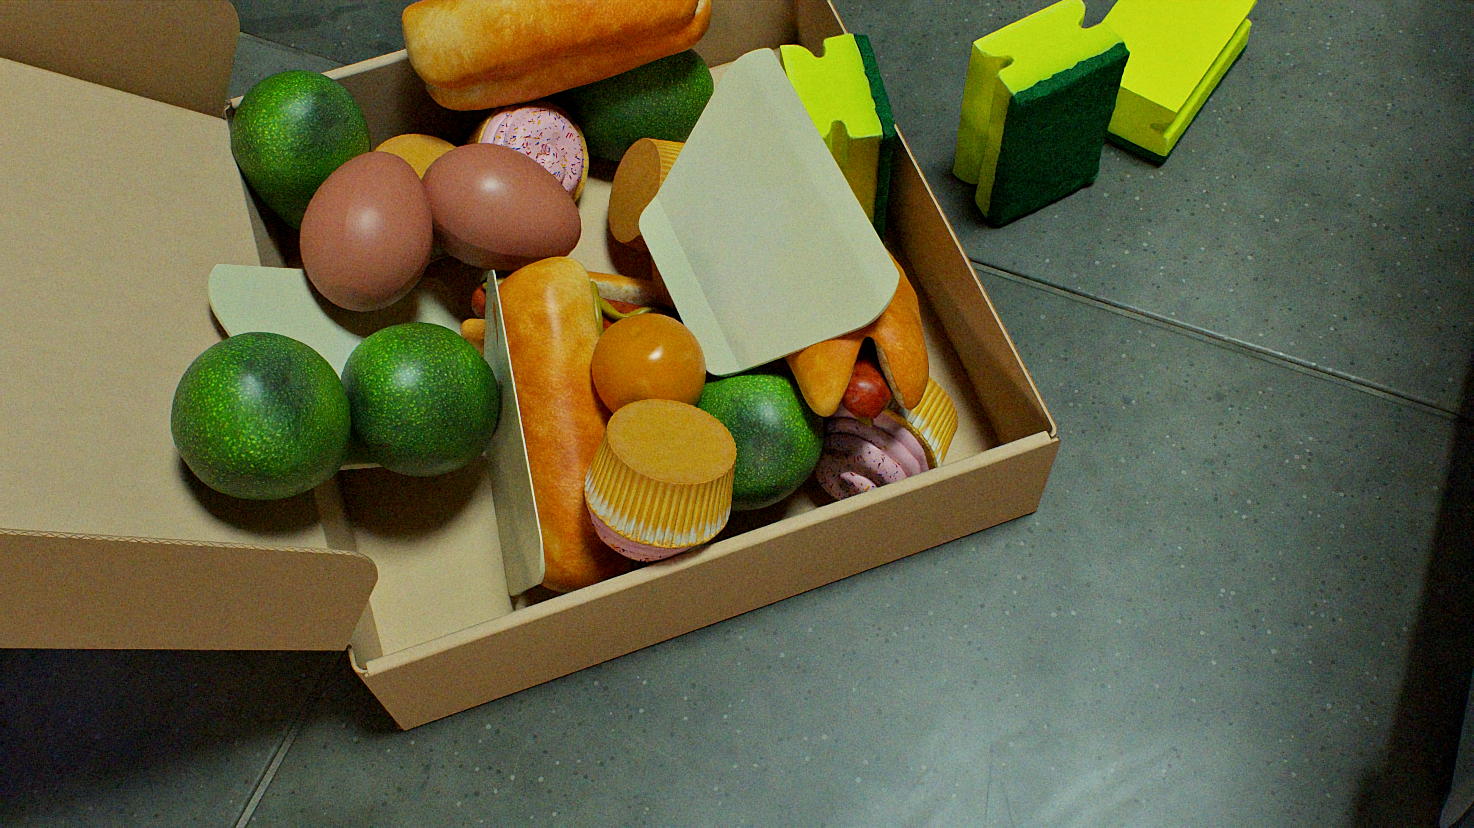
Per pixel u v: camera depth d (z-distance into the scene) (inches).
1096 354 28.60
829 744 25.05
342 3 33.85
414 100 30.10
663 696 25.56
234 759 25.27
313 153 27.07
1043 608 26.11
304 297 26.20
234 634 21.20
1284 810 24.24
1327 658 25.47
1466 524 26.60
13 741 25.55
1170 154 30.90
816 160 24.39
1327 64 31.95
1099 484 27.25
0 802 25.04
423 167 28.68
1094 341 28.75
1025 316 29.08
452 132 31.29
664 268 26.07
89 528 21.14
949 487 24.54
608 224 30.41
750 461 24.40
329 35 33.38
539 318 24.82
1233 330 28.75
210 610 20.34
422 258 26.09
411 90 29.84
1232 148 30.92
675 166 26.45
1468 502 26.81
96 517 21.32
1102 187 30.54
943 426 25.93
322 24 33.55
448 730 25.40
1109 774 24.63
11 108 24.82
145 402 23.13
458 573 26.73
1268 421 27.76
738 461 24.44
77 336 22.98
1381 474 27.14
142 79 26.82
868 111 26.59
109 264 24.28
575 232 27.46
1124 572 26.38
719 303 25.30
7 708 25.85
